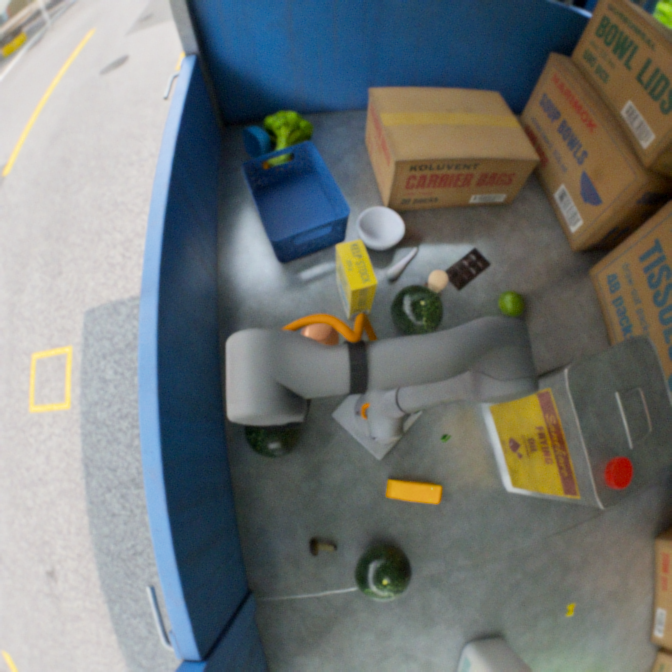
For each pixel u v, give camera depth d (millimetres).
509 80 934
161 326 487
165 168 559
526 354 303
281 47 770
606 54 557
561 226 934
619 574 653
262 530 686
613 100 606
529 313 851
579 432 440
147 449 424
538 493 589
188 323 605
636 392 460
